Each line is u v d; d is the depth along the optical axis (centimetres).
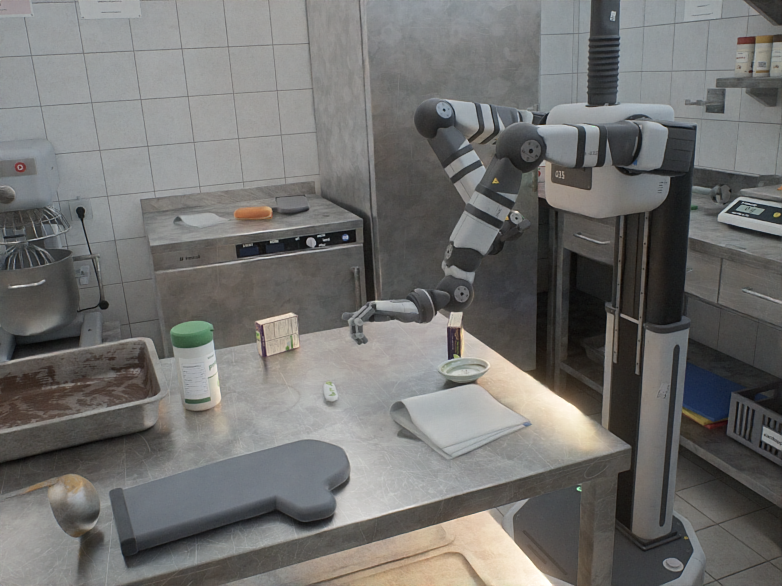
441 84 264.0
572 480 101.7
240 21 309.2
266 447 109.4
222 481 96.8
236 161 324.9
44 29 283.6
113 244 315.5
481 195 127.4
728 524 225.8
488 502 97.2
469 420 112.9
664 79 317.0
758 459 224.9
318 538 88.9
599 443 105.5
